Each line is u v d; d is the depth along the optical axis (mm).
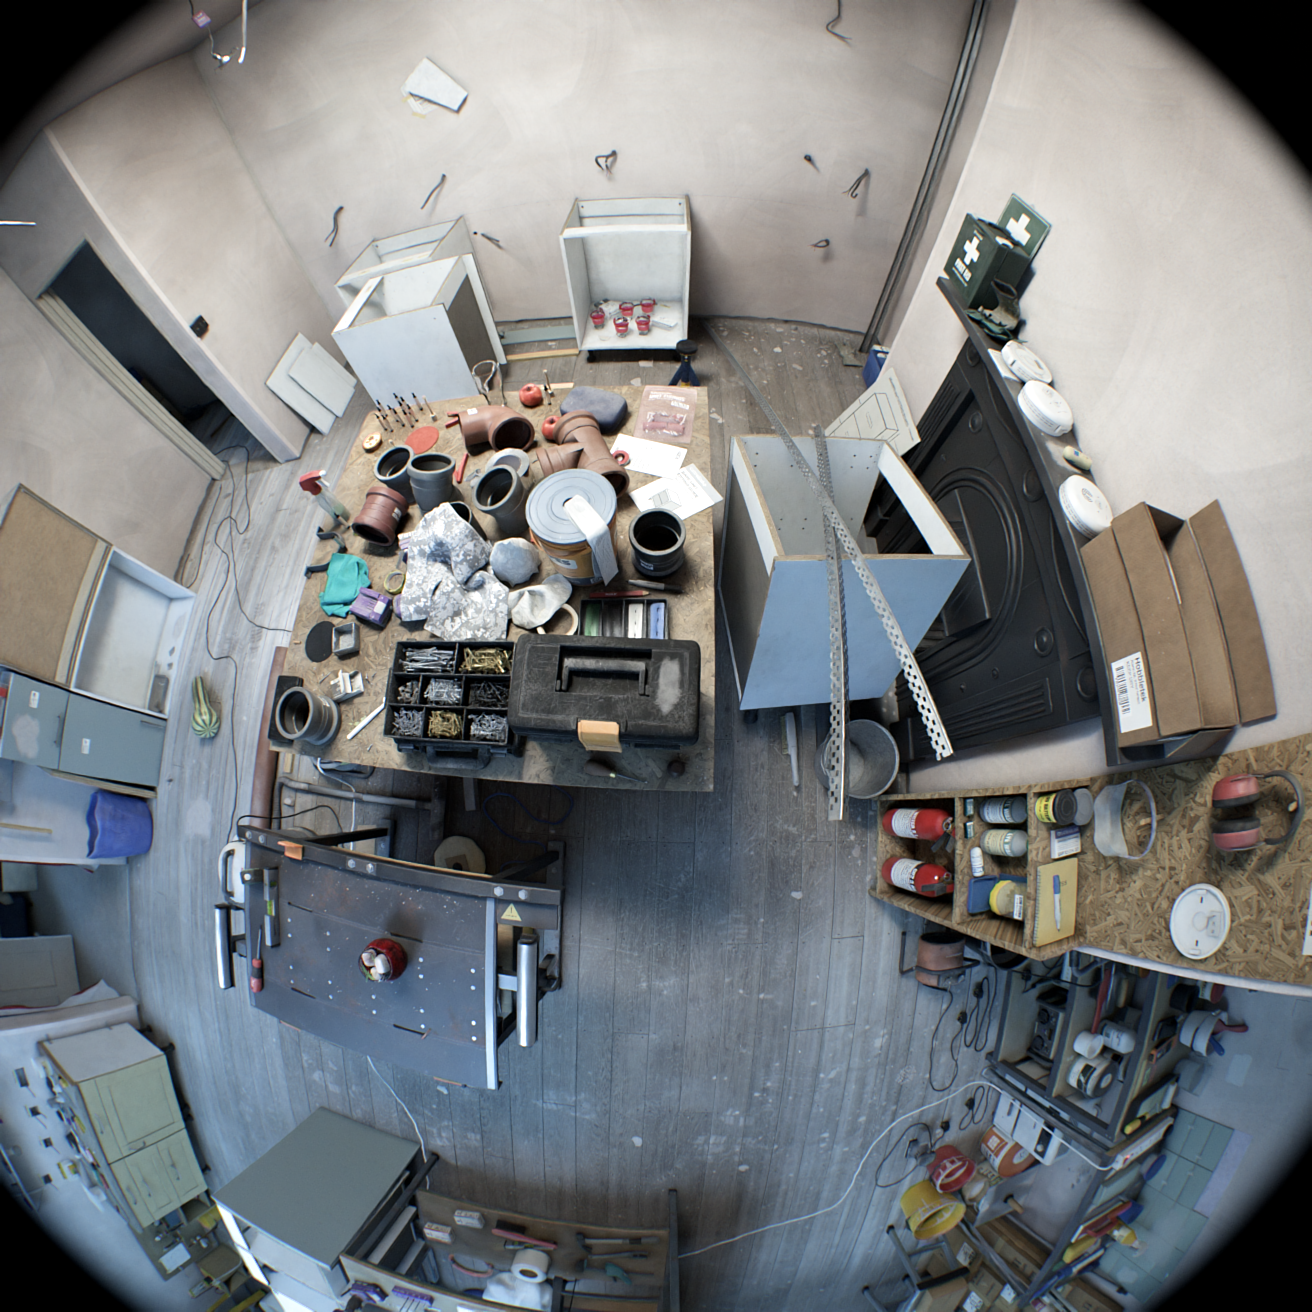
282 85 637
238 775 1796
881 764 1598
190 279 1099
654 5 657
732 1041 1444
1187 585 493
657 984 1530
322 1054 1400
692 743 883
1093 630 640
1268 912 218
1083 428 730
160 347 1944
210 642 2016
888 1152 1194
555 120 1264
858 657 1393
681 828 1702
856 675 1484
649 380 2353
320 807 1751
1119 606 573
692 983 1525
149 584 1882
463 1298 476
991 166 657
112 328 1530
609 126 1314
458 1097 1371
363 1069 1391
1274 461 246
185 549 2223
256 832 954
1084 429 728
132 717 1623
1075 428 757
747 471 1255
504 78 997
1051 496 731
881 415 1639
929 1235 811
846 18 577
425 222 1754
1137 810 595
